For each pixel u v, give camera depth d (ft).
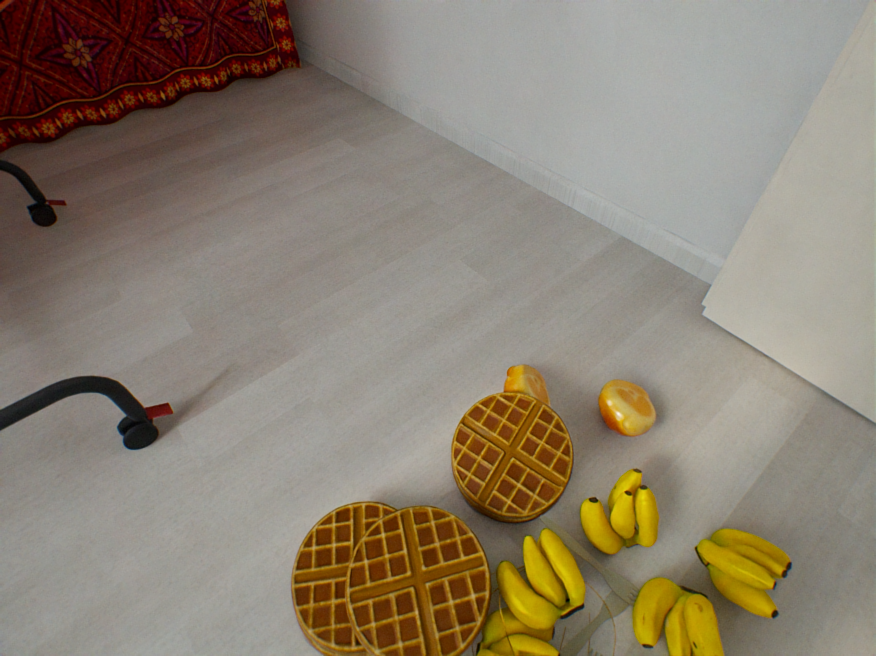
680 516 2.220
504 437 2.269
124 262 3.572
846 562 2.070
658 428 2.527
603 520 2.038
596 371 2.785
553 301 3.175
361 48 5.177
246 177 4.332
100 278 3.458
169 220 3.917
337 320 3.114
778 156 2.584
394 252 3.562
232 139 4.828
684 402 2.629
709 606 1.791
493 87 3.955
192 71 5.398
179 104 5.428
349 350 2.942
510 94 3.849
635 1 2.759
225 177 4.342
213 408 2.688
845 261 2.241
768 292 2.611
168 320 3.157
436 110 4.697
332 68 5.793
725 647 1.879
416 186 4.154
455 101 4.411
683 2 2.572
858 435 2.468
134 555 2.172
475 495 2.183
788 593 1.998
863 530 2.156
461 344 2.949
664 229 3.344
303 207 3.988
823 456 2.397
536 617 1.790
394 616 1.767
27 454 2.528
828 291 2.363
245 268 3.487
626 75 3.020
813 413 2.561
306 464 2.446
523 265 3.424
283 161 4.505
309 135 4.839
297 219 3.876
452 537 1.952
